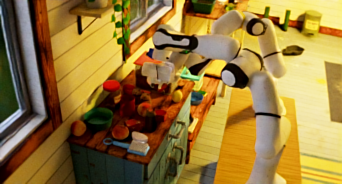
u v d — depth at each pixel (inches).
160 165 75.39
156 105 79.80
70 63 64.02
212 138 119.94
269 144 53.13
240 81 52.83
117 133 66.97
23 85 56.76
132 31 93.74
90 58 70.93
